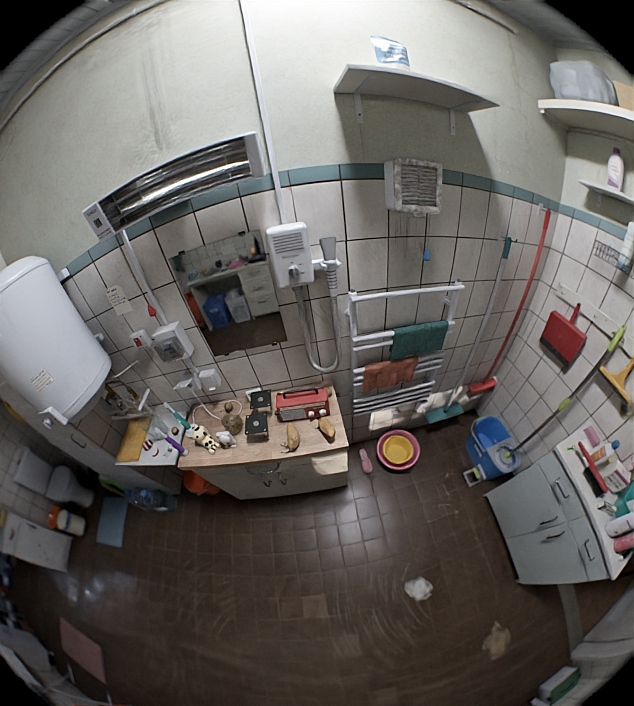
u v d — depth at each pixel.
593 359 0.561
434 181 0.475
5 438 0.738
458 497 1.206
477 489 1.204
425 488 1.316
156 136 0.323
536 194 0.500
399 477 1.418
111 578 0.831
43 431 0.712
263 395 0.984
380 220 0.623
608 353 0.449
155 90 0.213
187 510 1.367
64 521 0.909
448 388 1.372
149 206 0.433
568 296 0.646
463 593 0.728
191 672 0.411
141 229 0.506
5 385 0.434
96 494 1.400
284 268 0.627
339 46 0.204
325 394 0.901
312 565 1.058
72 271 0.501
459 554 0.924
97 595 0.667
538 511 0.639
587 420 0.602
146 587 0.856
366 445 1.654
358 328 0.927
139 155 0.345
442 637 0.551
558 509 0.517
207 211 0.529
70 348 0.478
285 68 0.256
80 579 0.713
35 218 0.297
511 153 0.401
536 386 0.983
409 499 1.286
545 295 0.806
